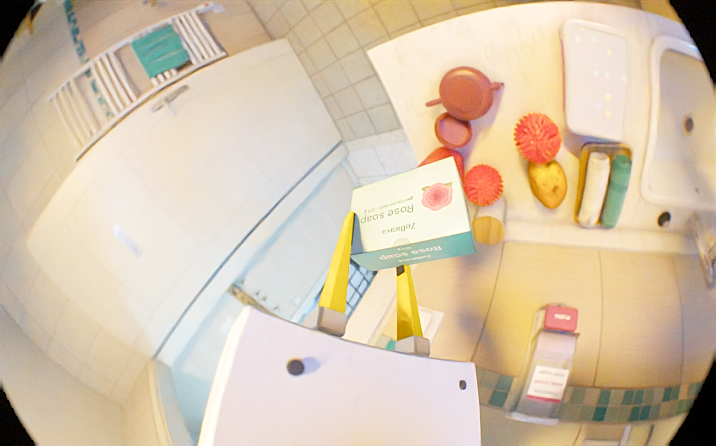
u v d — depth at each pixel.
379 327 0.470
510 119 0.308
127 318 0.658
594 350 0.177
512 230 0.442
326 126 1.568
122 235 0.666
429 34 0.273
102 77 0.475
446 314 0.409
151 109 0.690
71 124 0.403
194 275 0.969
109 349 0.585
